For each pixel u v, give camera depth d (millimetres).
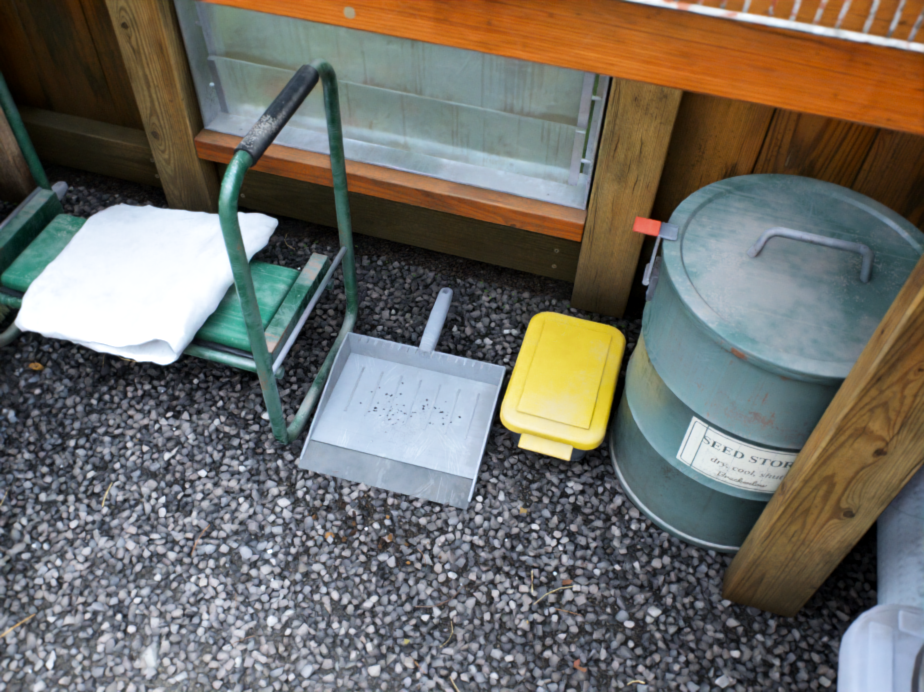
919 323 633
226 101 1329
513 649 992
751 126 1119
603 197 1170
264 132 842
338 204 1126
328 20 547
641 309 1381
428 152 1292
